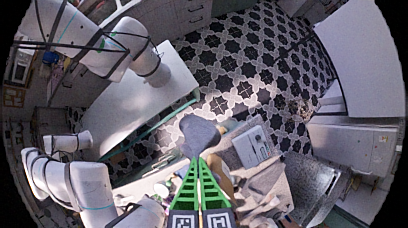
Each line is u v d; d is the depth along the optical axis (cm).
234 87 145.2
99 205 11.1
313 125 122.5
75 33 10.3
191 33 147.2
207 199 6.9
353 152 50.8
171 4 78.8
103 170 16.3
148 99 64.5
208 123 29.1
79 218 50.5
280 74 147.6
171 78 65.2
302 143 144.5
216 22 148.8
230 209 5.9
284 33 151.4
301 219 55.3
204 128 22.6
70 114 137.8
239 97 144.9
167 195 47.0
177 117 142.5
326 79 150.7
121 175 126.5
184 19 108.2
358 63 28.9
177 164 52.2
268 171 52.0
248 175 52.6
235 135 53.2
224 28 148.5
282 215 51.5
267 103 145.4
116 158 118.9
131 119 63.8
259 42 148.9
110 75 25.3
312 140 132.3
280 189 52.4
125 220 12.1
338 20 28.0
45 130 67.2
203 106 143.6
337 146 80.0
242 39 148.3
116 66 25.7
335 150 84.2
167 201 49.1
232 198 30.8
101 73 23.3
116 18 56.7
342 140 70.5
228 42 147.6
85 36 13.1
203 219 5.3
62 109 124.7
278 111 145.3
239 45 147.8
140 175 82.3
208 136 18.6
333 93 116.2
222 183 32.5
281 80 147.2
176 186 51.7
